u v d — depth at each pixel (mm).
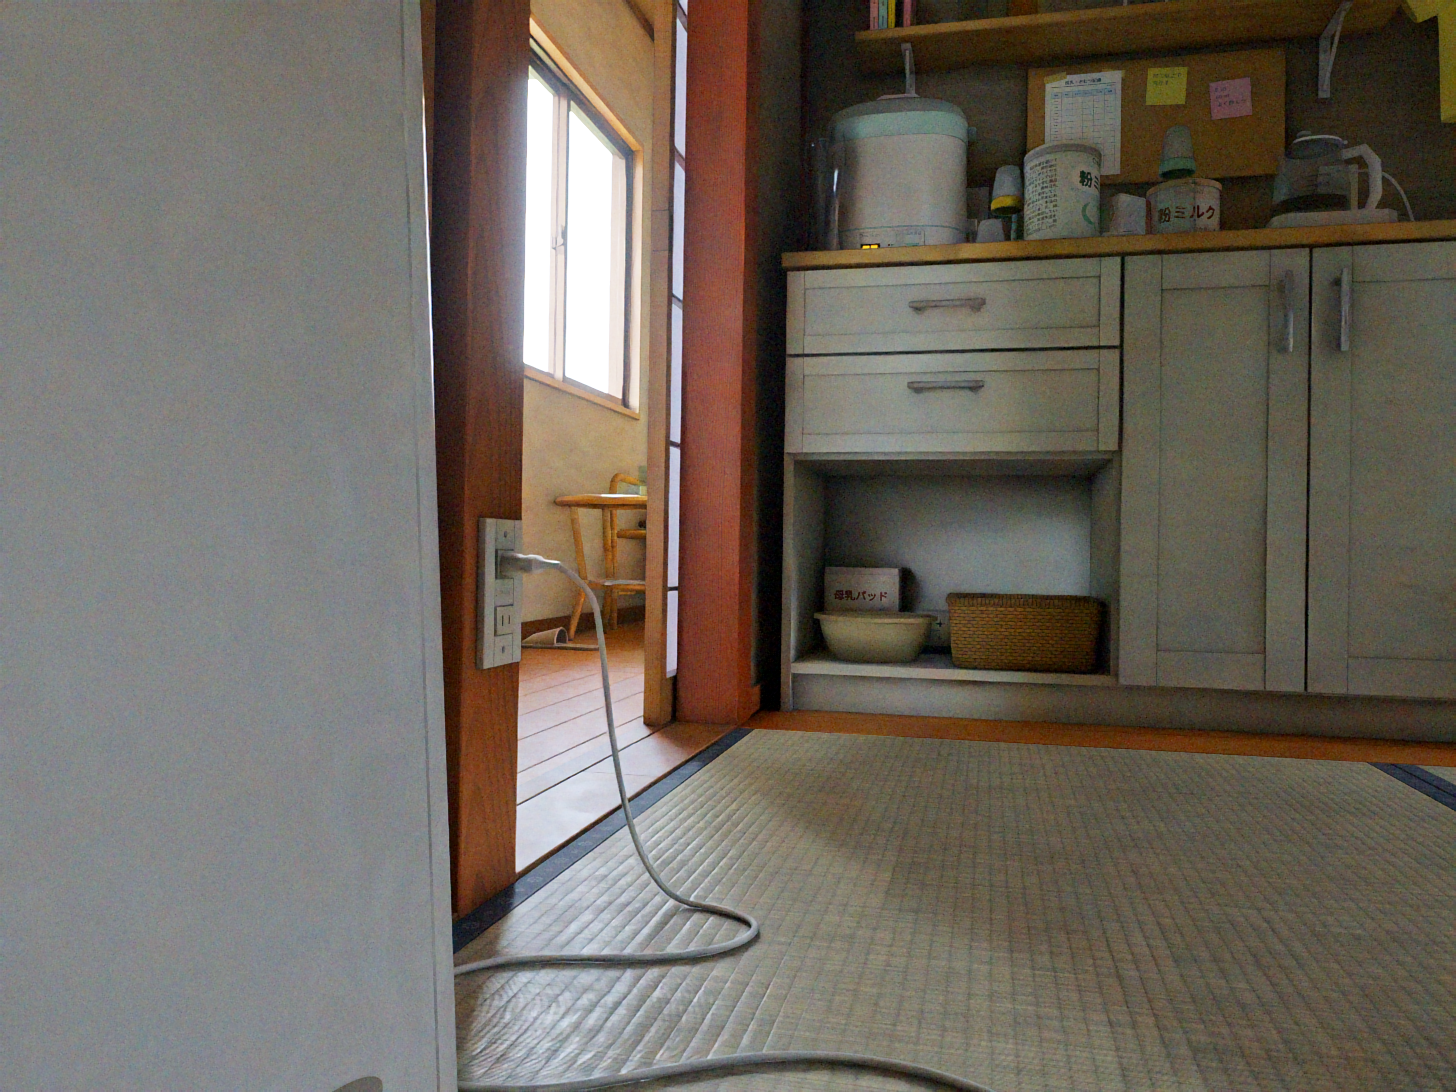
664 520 1738
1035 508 2230
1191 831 1142
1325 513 1725
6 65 153
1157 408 1786
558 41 3483
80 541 163
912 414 1883
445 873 268
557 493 3527
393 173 254
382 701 241
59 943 156
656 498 1739
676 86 1873
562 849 1034
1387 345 1711
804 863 1002
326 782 220
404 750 250
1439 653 1689
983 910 877
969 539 2260
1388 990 727
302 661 214
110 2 172
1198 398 1775
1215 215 2034
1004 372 1847
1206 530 1770
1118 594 1815
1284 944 811
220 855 189
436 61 851
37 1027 152
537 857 992
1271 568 1743
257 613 201
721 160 1783
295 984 208
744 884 936
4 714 149
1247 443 1757
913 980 731
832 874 969
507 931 812
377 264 246
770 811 1200
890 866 997
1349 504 1721
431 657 264
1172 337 1785
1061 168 1862
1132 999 705
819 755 1536
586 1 3716
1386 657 1707
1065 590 2215
